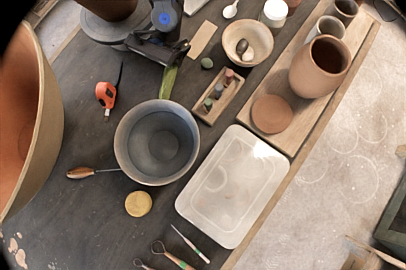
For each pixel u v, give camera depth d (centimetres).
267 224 131.5
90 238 56.4
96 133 60.2
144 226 57.0
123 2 46.4
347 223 131.5
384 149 137.7
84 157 59.3
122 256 55.9
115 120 60.7
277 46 63.8
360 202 133.2
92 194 58.0
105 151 59.6
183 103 61.4
